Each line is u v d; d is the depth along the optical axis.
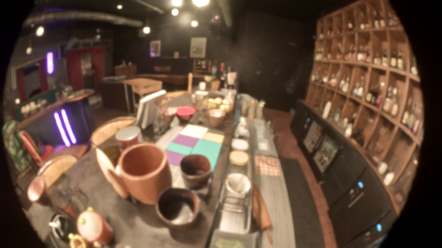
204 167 0.359
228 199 0.341
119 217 0.185
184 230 0.203
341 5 0.863
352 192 0.597
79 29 2.432
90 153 0.342
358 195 0.484
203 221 0.231
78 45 2.762
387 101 0.370
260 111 1.712
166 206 0.235
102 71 4.619
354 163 0.724
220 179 0.360
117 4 2.077
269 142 1.073
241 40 3.720
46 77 1.593
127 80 2.543
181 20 3.801
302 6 1.868
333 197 0.865
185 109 0.727
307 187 1.309
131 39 4.500
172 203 0.254
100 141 0.669
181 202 0.263
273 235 0.352
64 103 1.088
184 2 2.904
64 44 2.007
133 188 0.189
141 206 0.235
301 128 2.284
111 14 2.473
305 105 2.206
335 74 1.547
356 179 0.614
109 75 5.288
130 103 2.941
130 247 0.126
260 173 0.730
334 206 0.773
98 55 4.069
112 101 3.130
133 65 4.827
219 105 0.748
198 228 0.212
